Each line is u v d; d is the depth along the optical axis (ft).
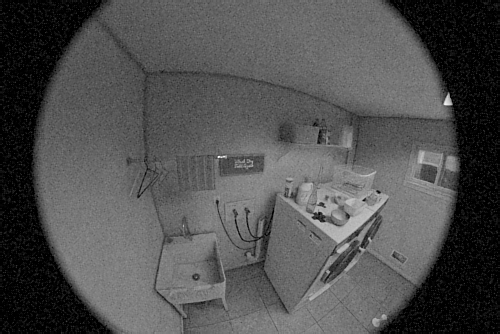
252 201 4.458
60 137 0.569
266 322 2.751
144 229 2.380
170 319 1.909
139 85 2.232
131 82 1.865
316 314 2.760
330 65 2.060
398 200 3.948
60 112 0.530
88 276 0.595
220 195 4.037
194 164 2.533
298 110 4.308
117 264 1.151
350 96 3.476
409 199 3.413
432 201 2.370
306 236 2.780
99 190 1.171
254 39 1.661
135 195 2.245
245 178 4.203
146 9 0.755
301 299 2.578
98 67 0.905
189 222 3.875
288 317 2.855
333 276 2.633
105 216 1.208
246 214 4.275
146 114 2.742
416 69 0.968
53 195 0.473
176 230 3.772
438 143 2.176
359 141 6.167
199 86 3.059
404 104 2.416
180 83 2.862
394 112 3.439
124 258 1.367
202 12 1.030
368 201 3.035
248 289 4.137
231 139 3.737
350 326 1.927
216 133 3.544
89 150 1.011
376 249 4.610
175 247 3.427
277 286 3.894
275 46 1.810
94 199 1.048
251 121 3.813
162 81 2.674
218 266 3.657
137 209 2.241
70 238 0.558
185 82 2.901
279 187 4.808
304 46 1.666
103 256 0.942
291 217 3.389
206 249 3.827
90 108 0.952
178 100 2.965
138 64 1.952
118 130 1.679
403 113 3.130
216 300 3.549
